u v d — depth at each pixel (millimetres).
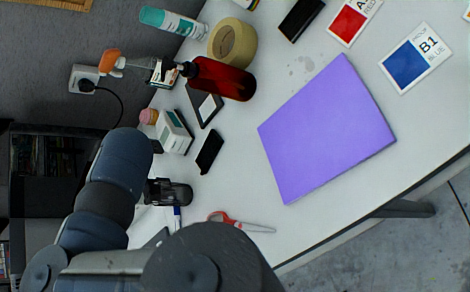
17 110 942
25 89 873
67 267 54
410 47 262
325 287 1260
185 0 692
